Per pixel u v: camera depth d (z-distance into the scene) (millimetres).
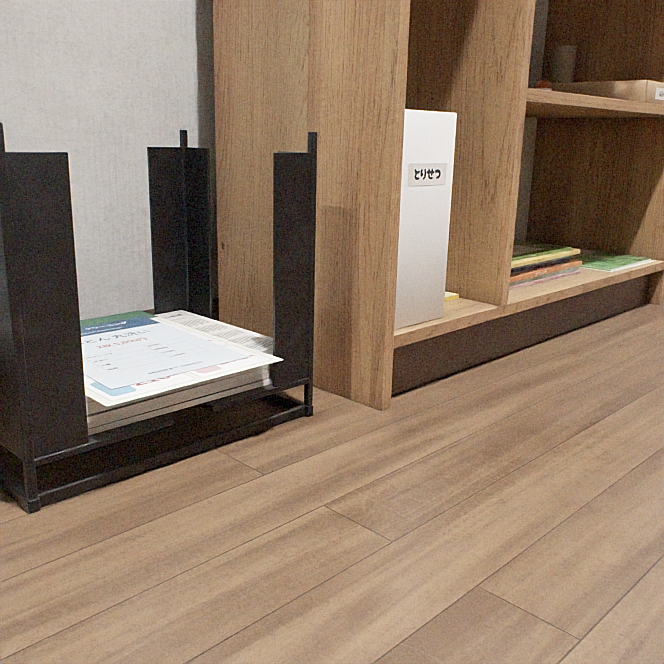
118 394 597
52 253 535
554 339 1100
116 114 891
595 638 437
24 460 552
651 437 740
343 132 762
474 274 954
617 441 728
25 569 493
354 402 819
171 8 915
